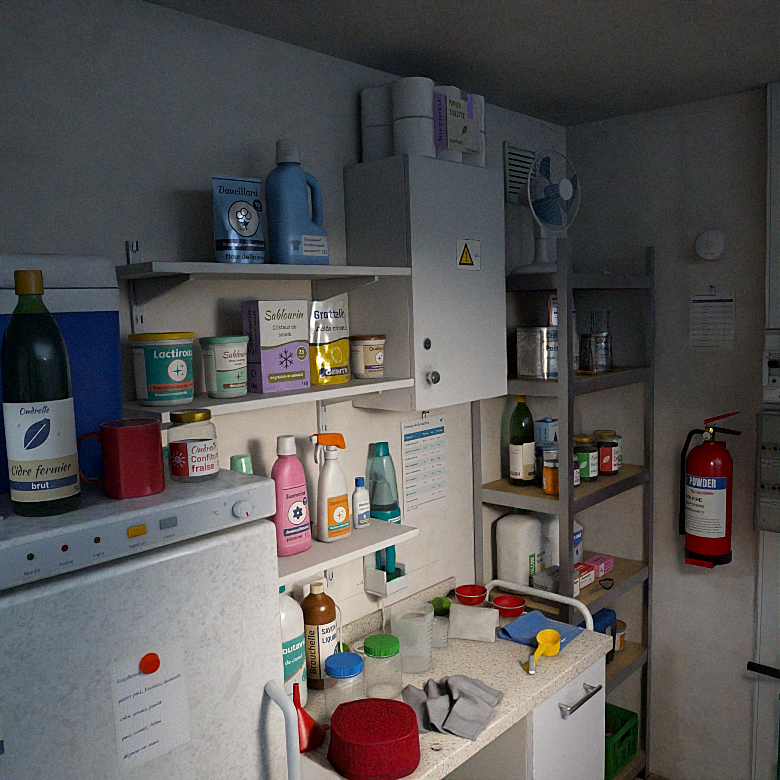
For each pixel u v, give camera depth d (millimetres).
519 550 2462
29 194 1407
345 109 1992
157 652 978
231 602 1063
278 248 1661
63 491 936
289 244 1659
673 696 2761
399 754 1459
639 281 2545
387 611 2187
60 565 877
